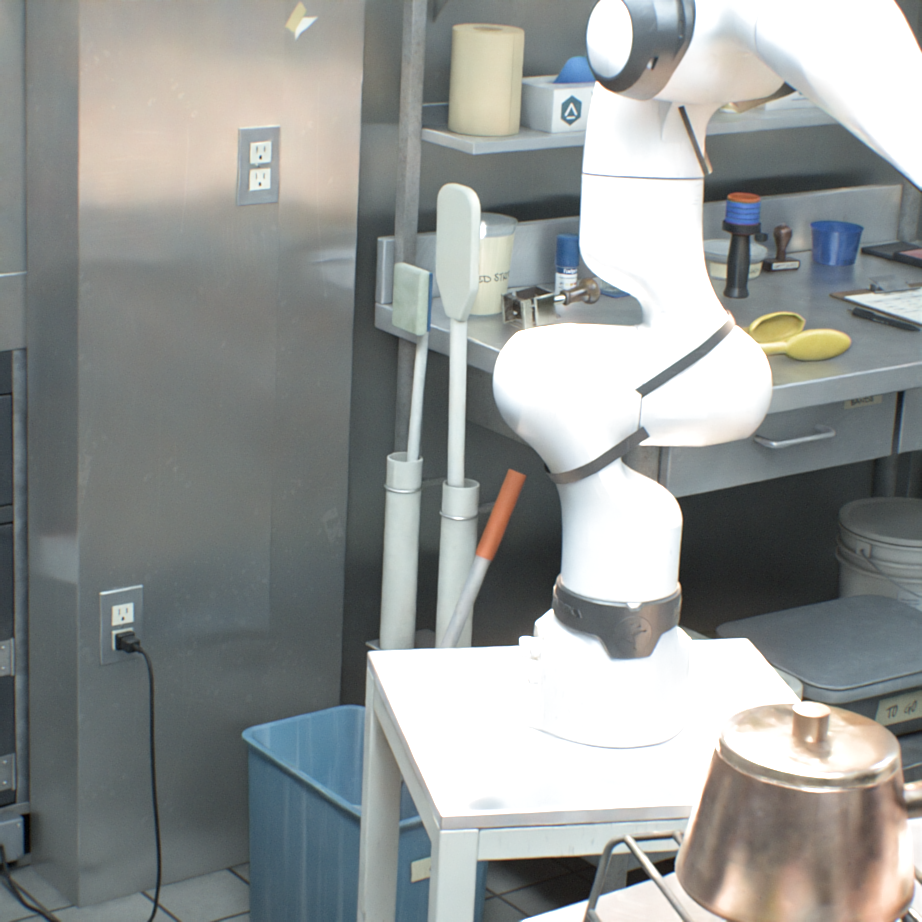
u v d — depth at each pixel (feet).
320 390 12.240
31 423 11.858
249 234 11.738
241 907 12.317
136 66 11.128
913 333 12.114
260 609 12.387
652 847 7.239
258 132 11.593
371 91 12.094
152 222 11.401
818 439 11.514
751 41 6.615
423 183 12.437
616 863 11.422
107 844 12.214
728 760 5.518
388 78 12.134
